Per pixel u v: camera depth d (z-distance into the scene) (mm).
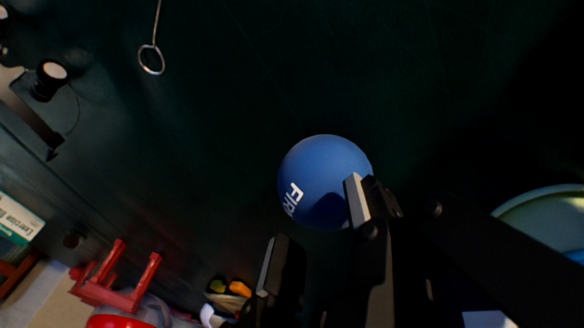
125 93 178
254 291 475
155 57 149
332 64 132
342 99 145
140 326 707
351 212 83
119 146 228
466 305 218
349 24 116
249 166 206
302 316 552
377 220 67
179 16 128
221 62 144
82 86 181
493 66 111
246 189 231
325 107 152
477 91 122
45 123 165
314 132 167
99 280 392
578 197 144
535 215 152
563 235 133
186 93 165
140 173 255
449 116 137
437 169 167
